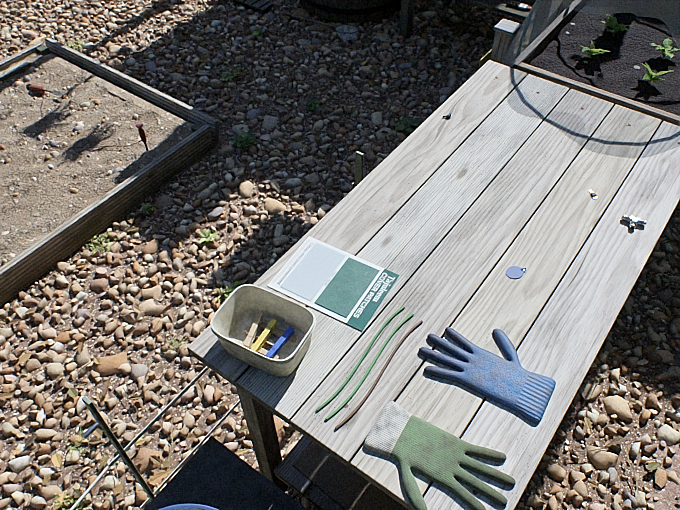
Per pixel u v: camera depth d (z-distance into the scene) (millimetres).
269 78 3025
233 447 1757
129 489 1690
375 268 1206
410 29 3230
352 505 1417
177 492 1081
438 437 963
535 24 2761
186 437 1794
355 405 1014
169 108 2721
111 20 3427
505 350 1072
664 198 1332
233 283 2132
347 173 2531
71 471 1729
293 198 2460
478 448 951
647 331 2014
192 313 2073
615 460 1723
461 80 3003
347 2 3239
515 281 1183
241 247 2287
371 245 1250
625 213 1303
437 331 1109
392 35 3293
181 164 2534
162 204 2434
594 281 1181
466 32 3306
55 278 2157
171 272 2211
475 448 951
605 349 1968
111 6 3497
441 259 1222
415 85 2978
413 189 1359
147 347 2001
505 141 1468
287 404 1017
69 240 2227
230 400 1871
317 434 981
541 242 1250
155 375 1925
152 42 3270
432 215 1305
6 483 1709
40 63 2963
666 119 1583
